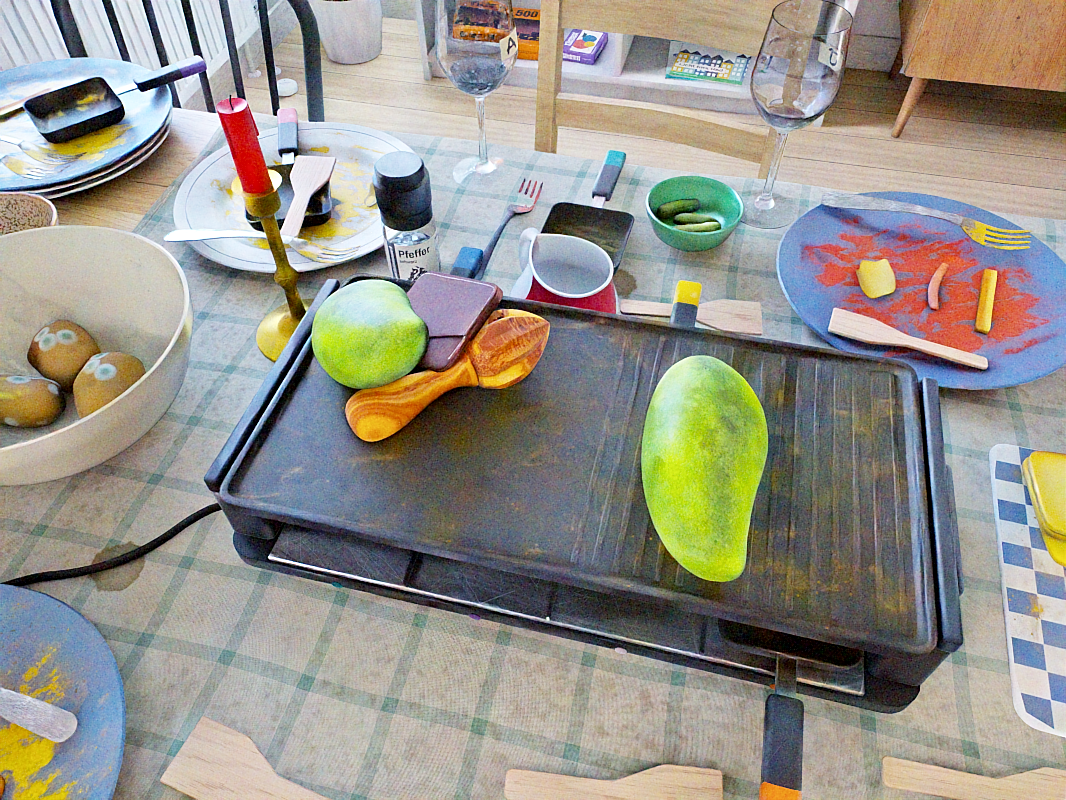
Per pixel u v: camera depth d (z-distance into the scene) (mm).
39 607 544
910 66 2085
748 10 1044
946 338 717
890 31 2444
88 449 565
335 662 539
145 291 691
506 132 2321
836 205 811
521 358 542
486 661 538
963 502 616
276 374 571
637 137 2299
